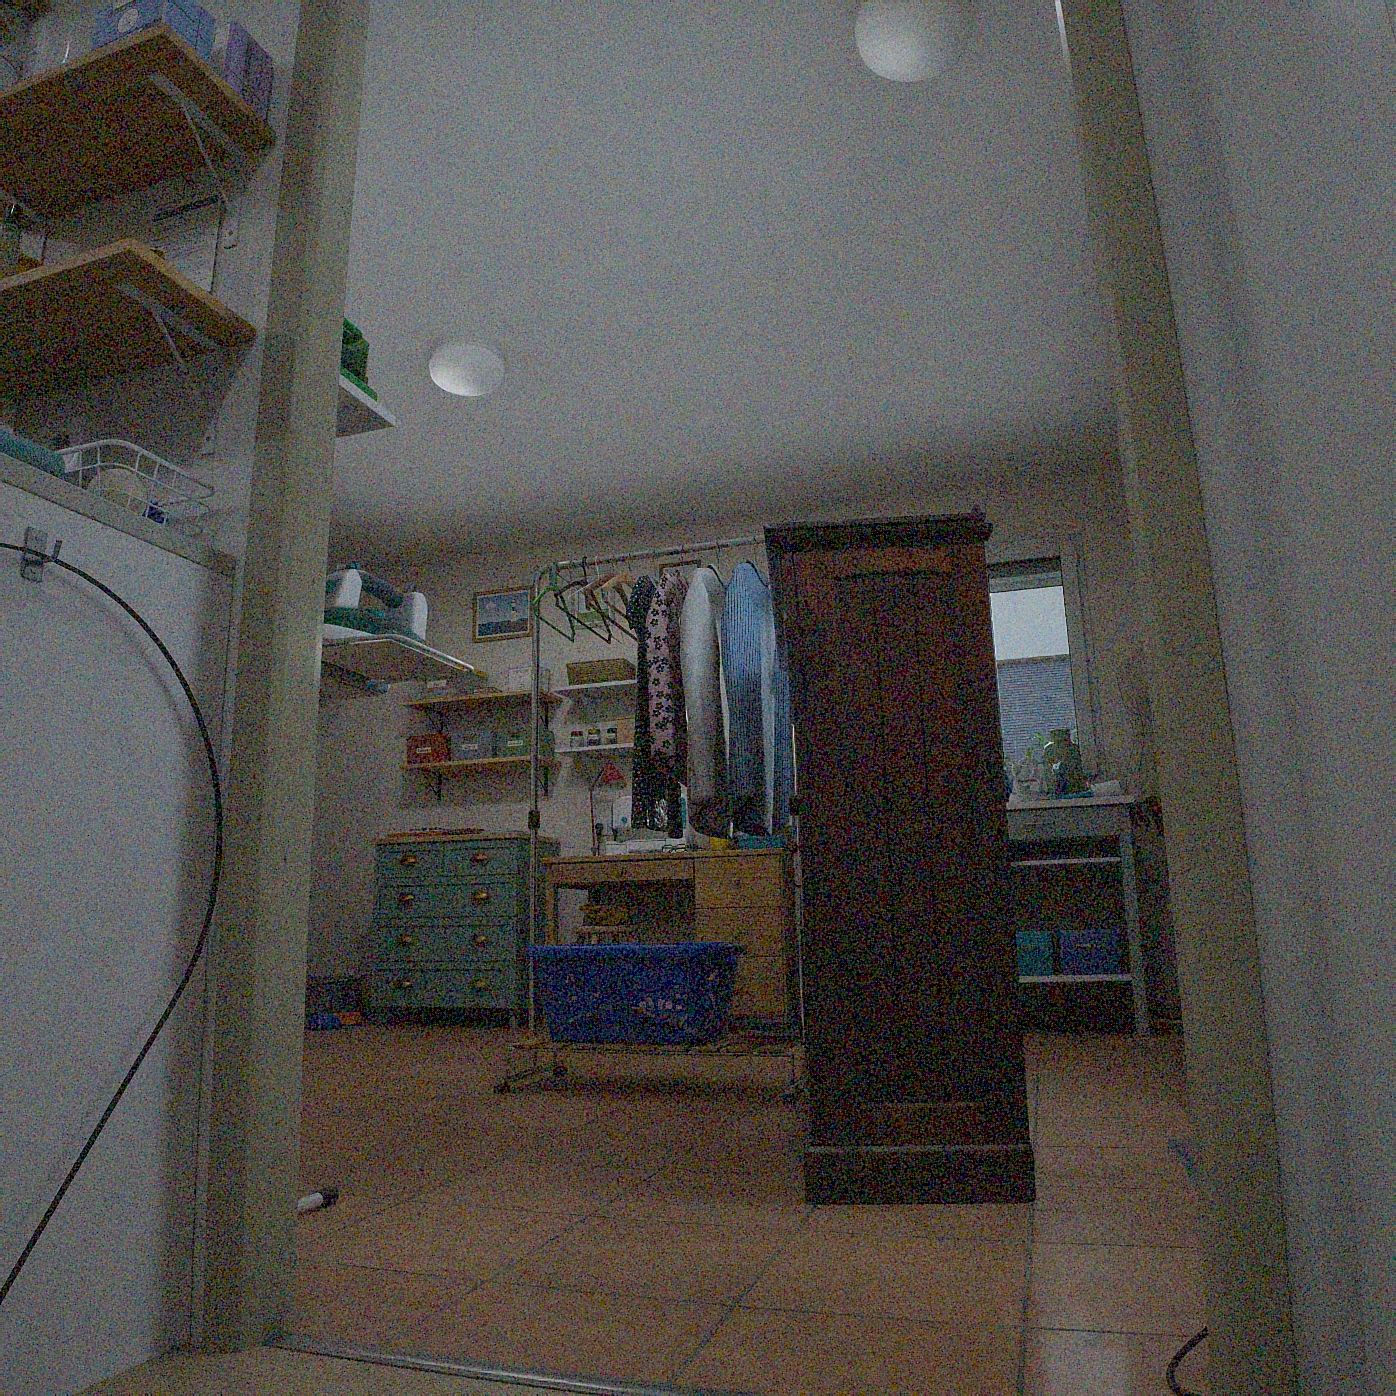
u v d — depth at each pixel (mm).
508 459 4635
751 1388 994
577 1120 2455
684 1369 1042
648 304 3490
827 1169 1674
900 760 1814
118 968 1078
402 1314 1203
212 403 1366
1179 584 941
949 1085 1695
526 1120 2463
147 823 1134
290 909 1229
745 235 3141
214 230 1432
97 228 1524
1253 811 894
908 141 2754
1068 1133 2149
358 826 5697
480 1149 2139
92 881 1058
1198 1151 880
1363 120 564
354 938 5569
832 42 2425
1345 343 644
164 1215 1099
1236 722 913
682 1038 2822
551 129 2689
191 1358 1063
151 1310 1066
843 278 3364
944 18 2223
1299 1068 845
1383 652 633
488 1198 1742
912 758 1813
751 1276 1327
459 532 5477
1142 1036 3793
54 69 1295
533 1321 1181
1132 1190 1675
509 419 4268
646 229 3103
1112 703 4613
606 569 5530
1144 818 3906
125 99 1339
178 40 1260
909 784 1804
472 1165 1992
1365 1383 783
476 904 4890
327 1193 1689
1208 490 958
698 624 2919
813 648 1865
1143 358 991
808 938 1762
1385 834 657
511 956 4775
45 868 1006
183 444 1374
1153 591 947
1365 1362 787
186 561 1223
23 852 985
